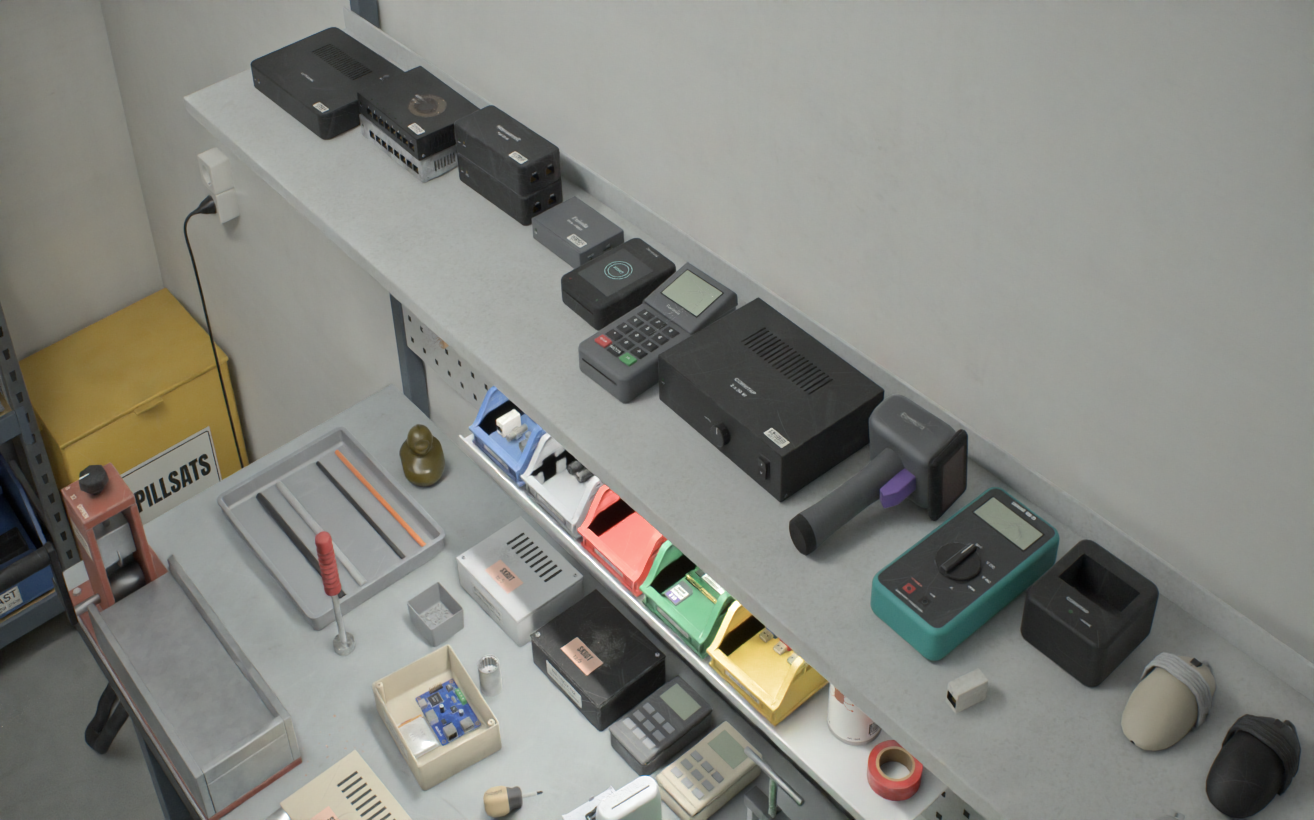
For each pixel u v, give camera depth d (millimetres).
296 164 1880
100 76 3342
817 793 1893
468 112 1840
